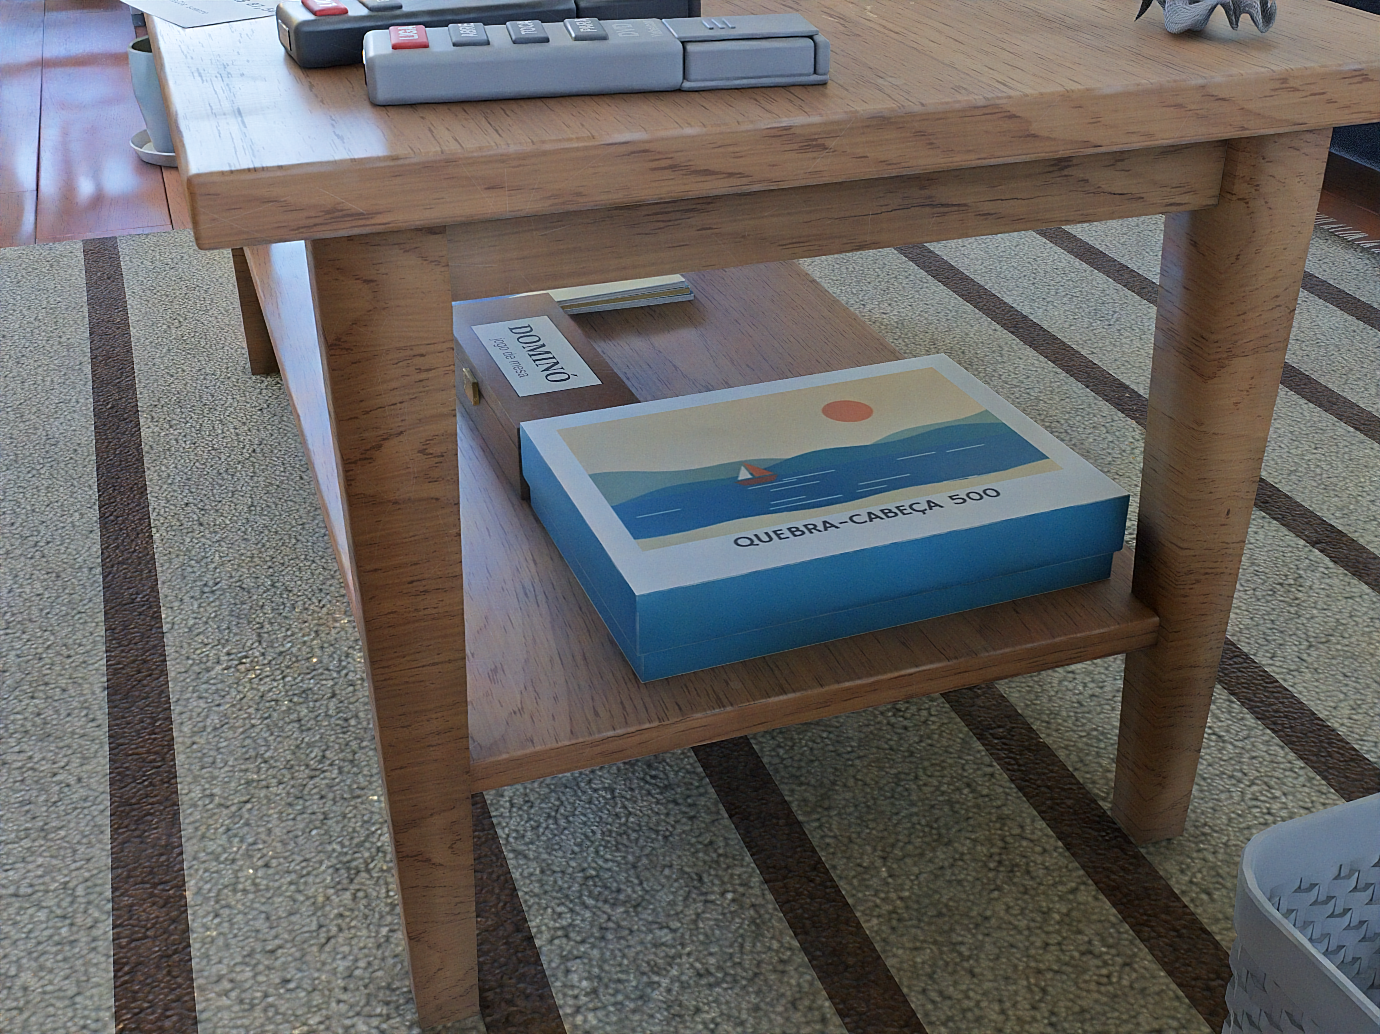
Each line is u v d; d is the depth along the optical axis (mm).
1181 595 768
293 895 814
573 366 941
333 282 556
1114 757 912
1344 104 616
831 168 555
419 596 626
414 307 570
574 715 713
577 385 918
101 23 2657
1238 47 632
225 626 1035
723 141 537
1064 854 840
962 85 580
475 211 519
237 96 567
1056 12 691
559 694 727
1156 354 742
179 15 686
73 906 807
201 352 1428
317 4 609
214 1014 743
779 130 542
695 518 770
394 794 667
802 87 578
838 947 781
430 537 616
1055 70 600
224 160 499
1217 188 673
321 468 925
